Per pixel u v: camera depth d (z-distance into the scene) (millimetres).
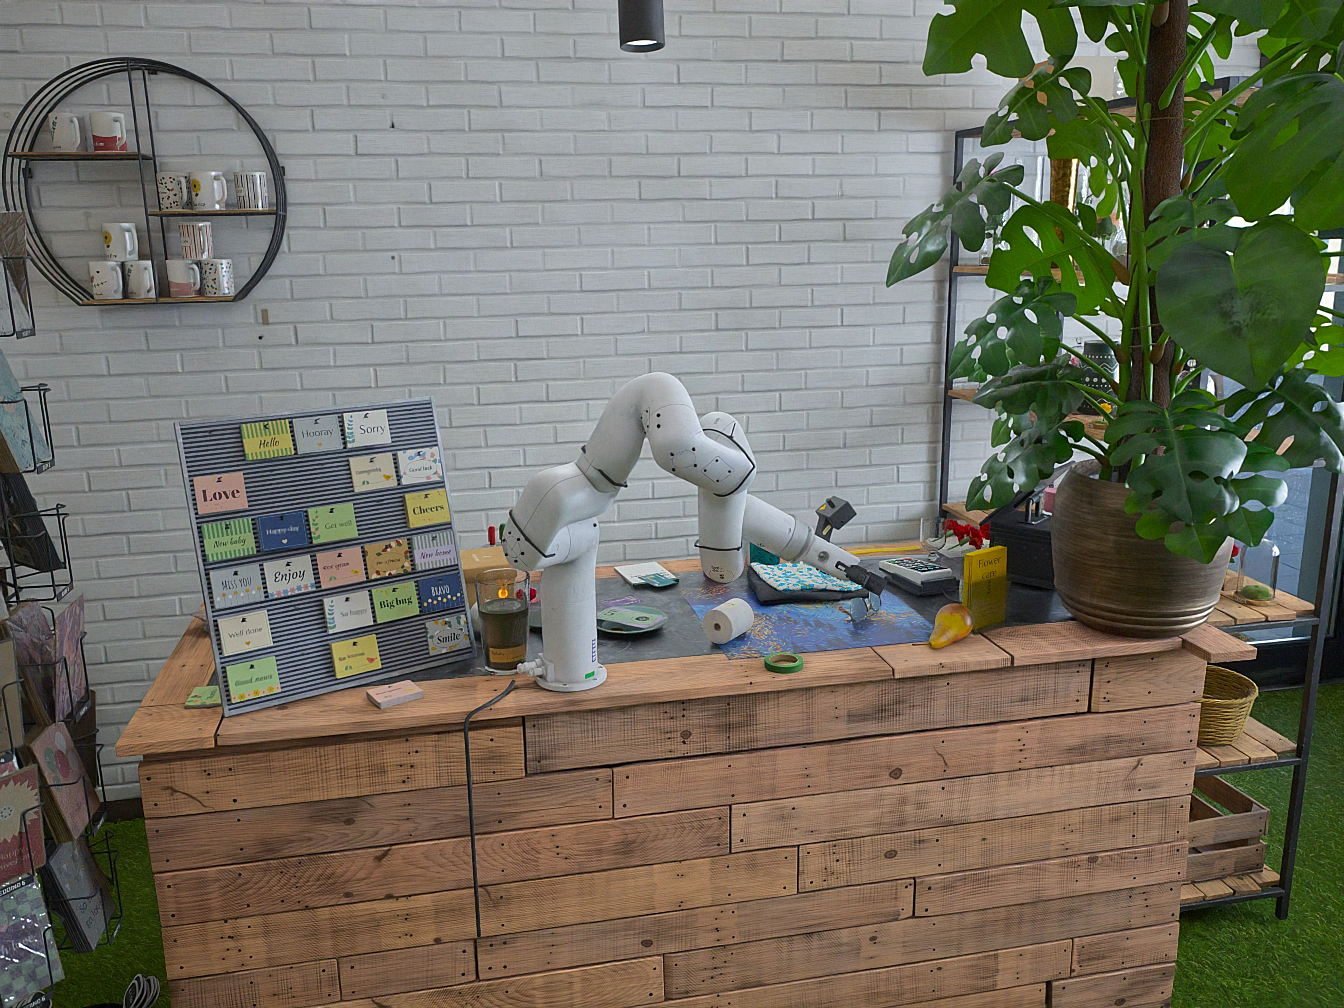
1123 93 2811
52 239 2898
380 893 1899
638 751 1939
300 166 2978
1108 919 2233
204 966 1866
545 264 3166
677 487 3396
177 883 1822
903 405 3487
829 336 3383
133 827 3229
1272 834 3086
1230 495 1847
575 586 1864
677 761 1959
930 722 2044
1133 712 2128
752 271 3290
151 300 2827
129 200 2912
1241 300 1717
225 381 3065
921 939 2152
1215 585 2039
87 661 3162
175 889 1824
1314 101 1650
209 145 2922
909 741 2042
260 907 1861
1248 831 2681
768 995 2108
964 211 2036
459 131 3041
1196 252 1768
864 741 2024
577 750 1915
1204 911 2761
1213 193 1792
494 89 3031
